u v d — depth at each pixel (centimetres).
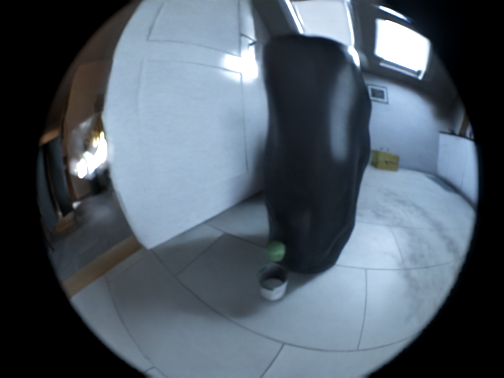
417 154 118.5
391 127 137.6
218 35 41.3
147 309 19.1
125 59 17.4
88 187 98.7
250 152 81.3
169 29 22.8
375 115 147.5
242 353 13.4
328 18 64.0
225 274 37.8
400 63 62.0
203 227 61.9
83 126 70.1
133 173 35.8
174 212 51.7
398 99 109.4
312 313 22.8
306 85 18.7
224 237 55.5
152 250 43.9
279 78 19.4
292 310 24.9
